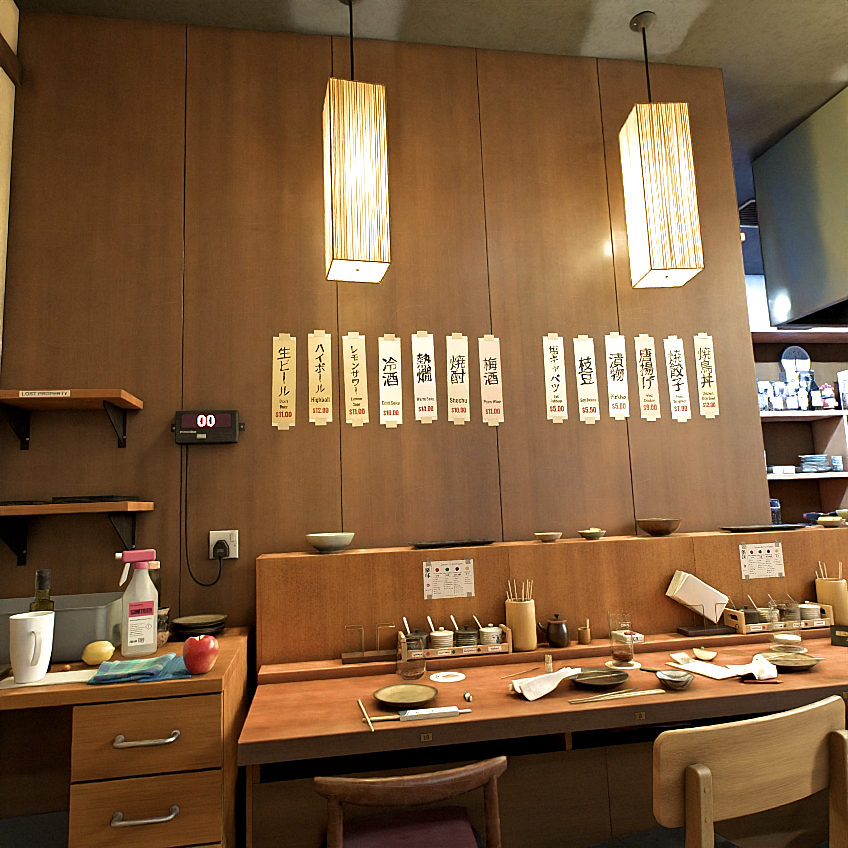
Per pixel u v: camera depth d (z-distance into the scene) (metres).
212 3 2.093
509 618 1.821
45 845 1.565
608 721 1.377
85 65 2.099
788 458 4.735
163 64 2.143
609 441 2.212
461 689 1.550
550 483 2.156
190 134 2.124
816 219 2.826
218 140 2.137
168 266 2.051
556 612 1.910
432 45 2.316
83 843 1.250
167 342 2.018
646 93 2.434
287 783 1.496
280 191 2.147
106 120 2.085
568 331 2.245
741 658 1.737
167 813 1.281
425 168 2.244
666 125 2.099
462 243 2.227
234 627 1.903
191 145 2.119
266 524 1.989
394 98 2.262
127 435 1.959
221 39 2.188
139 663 1.450
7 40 2.006
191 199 2.094
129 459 1.951
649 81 2.209
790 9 2.217
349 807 1.511
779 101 2.739
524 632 1.796
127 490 1.937
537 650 1.804
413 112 2.266
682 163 2.079
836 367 4.912
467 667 1.752
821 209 2.797
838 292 2.714
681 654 1.725
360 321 2.128
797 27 2.305
